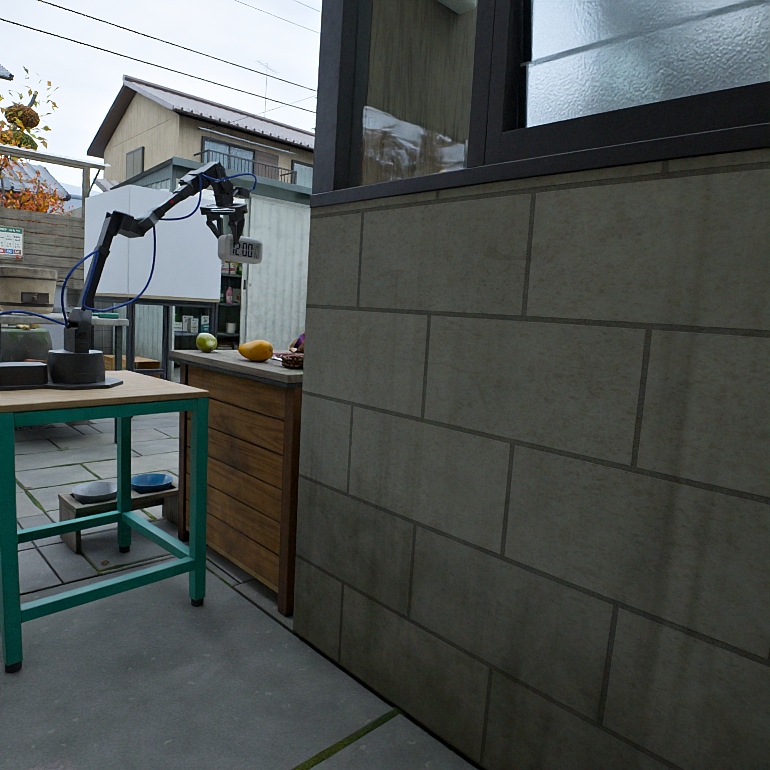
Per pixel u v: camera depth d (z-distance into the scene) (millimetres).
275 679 1223
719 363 713
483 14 942
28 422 1142
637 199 777
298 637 1439
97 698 1118
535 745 927
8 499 1129
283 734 1061
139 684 1171
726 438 710
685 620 753
